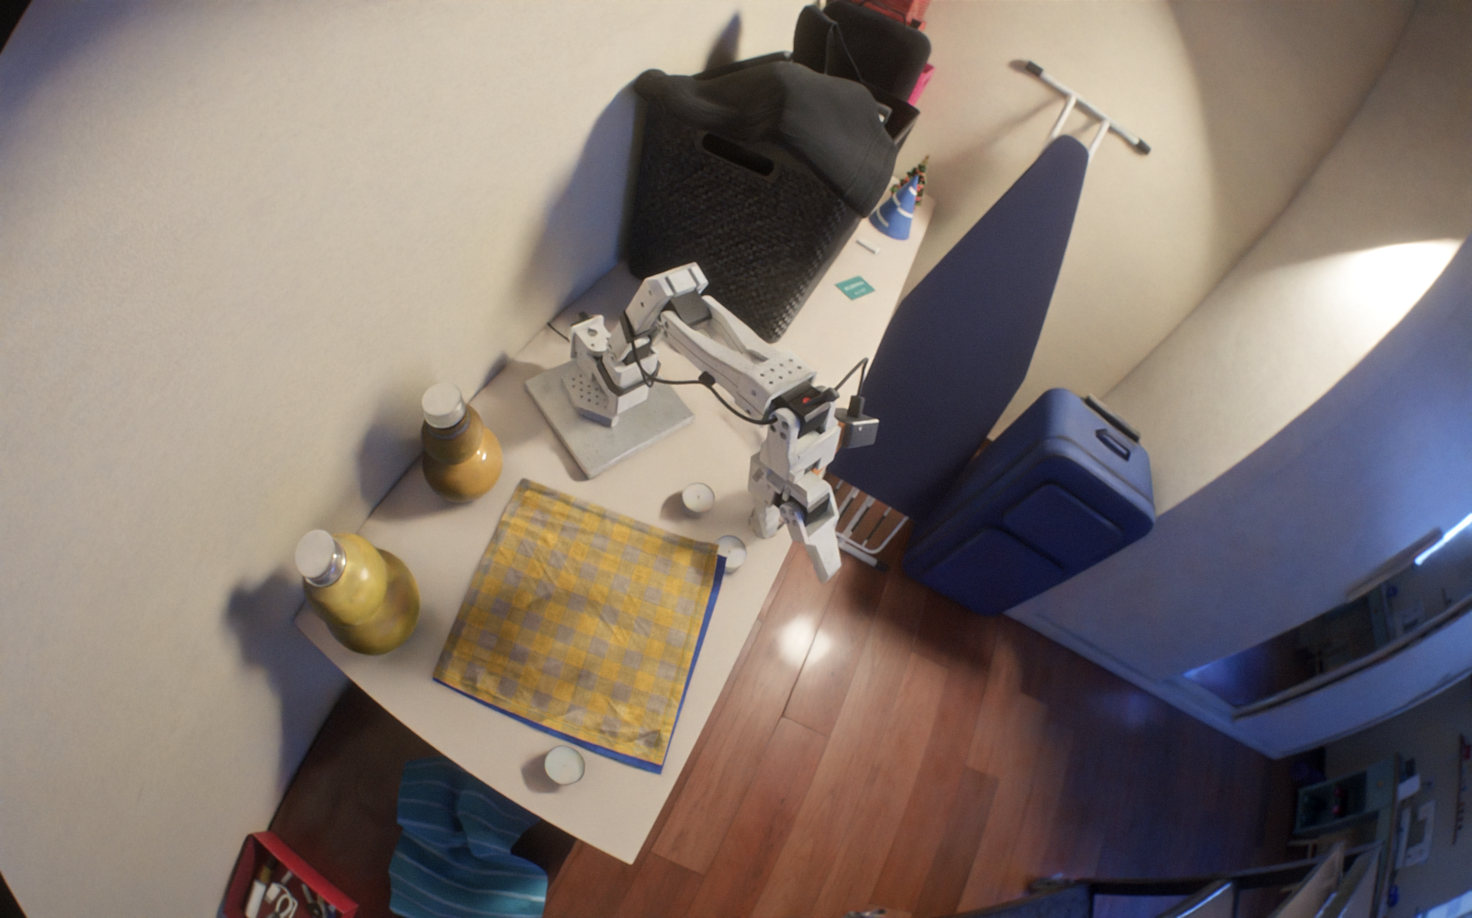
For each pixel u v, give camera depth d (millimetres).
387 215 322
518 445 584
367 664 410
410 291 398
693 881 939
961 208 1280
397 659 424
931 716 1299
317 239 267
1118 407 1357
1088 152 917
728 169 577
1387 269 412
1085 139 975
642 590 539
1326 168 583
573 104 451
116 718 153
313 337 310
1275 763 1502
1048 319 1394
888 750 1221
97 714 130
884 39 787
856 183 514
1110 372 1406
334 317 323
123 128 76
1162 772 1357
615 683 481
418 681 421
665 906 891
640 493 599
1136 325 1255
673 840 983
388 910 399
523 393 621
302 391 322
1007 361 1155
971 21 887
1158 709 1498
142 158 100
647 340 506
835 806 1113
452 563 492
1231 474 816
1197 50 643
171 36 70
